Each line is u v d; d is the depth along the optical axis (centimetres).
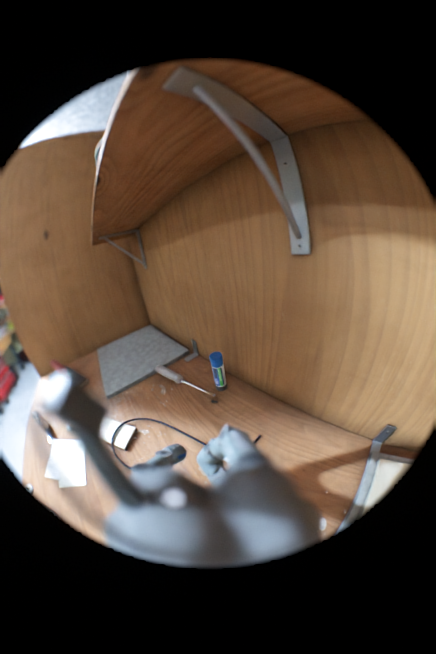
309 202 13.1
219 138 11.5
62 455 16.0
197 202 25.6
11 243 27.9
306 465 14.4
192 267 34.3
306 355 20.6
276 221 17.2
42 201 32.7
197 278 34.4
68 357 53.9
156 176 18.3
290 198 14.0
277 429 22.0
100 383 39.5
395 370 10.0
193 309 40.5
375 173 6.0
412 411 7.1
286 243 17.5
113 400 33.2
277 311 22.3
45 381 39.6
